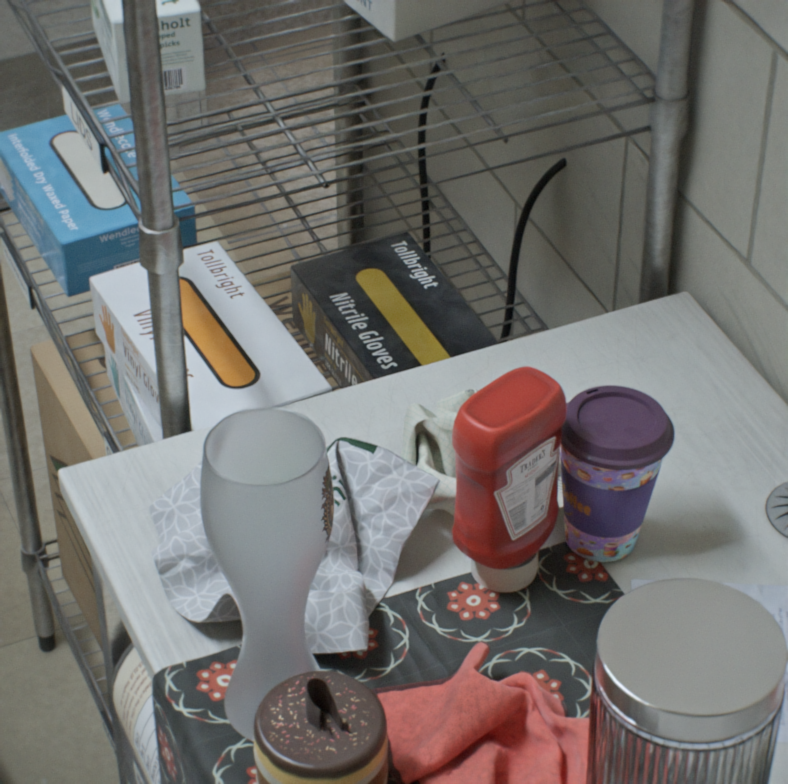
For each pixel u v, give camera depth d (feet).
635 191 6.375
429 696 5.039
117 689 5.944
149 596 5.296
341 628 5.048
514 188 7.206
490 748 4.838
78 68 11.351
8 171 7.455
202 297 6.537
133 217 7.182
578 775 4.789
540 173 6.976
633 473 5.149
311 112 8.048
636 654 4.241
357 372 6.681
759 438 5.717
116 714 6.133
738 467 5.634
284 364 6.304
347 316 6.783
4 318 8.185
